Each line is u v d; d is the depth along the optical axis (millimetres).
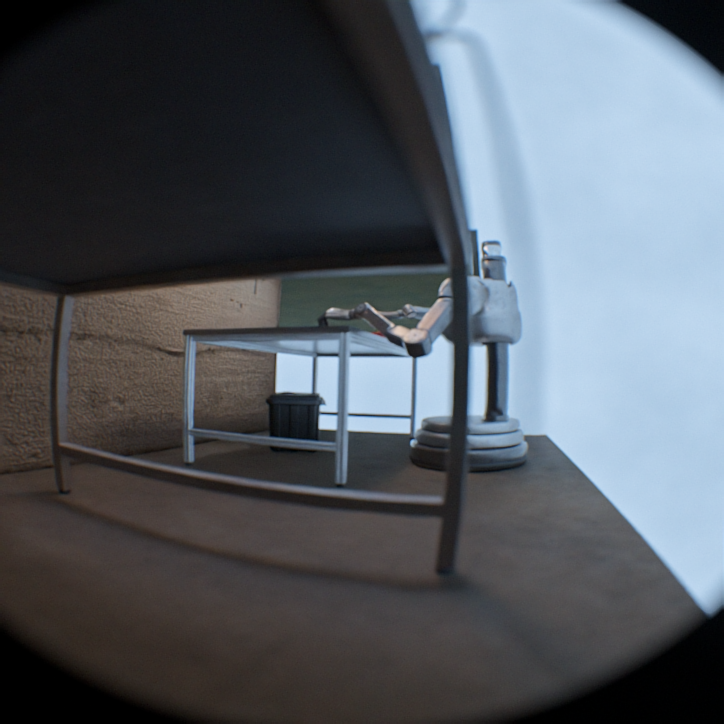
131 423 2011
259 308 3335
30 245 789
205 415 2629
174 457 2066
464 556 911
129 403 2006
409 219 726
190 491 1456
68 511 1017
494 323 2047
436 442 2023
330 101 369
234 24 235
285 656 469
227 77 316
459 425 853
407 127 363
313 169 537
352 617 618
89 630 437
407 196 624
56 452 1190
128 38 229
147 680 338
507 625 546
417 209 676
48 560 664
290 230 798
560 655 410
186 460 1913
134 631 474
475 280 2145
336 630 567
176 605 602
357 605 669
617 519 1037
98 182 526
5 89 250
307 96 359
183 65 287
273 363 3544
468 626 561
